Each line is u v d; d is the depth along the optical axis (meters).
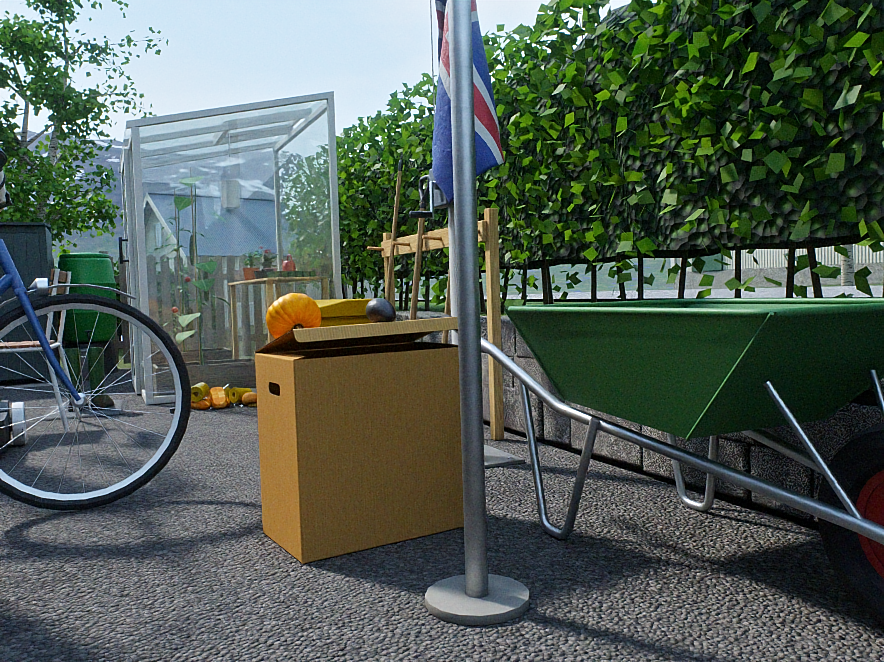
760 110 2.440
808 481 2.023
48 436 3.708
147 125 4.674
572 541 1.937
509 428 3.484
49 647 1.434
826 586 1.603
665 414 1.599
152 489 2.606
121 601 1.643
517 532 2.022
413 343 2.313
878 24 2.099
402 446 1.967
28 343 3.811
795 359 1.417
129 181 5.111
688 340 1.445
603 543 1.914
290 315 1.977
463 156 1.505
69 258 6.614
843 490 1.362
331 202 5.175
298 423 1.815
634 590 1.614
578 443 2.978
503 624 1.471
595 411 2.872
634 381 1.647
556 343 1.864
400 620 1.503
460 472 2.065
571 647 1.368
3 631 1.511
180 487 2.621
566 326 1.794
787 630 1.407
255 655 1.376
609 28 3.213
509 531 2.033
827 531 1.453
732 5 2.485
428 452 2.010
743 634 1.397
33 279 6.103
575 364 1.829
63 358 4.104
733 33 2.566
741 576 1.672
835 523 1.377
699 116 2.702
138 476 2.445
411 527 1.988
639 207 3.001
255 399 4.509
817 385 1.555
